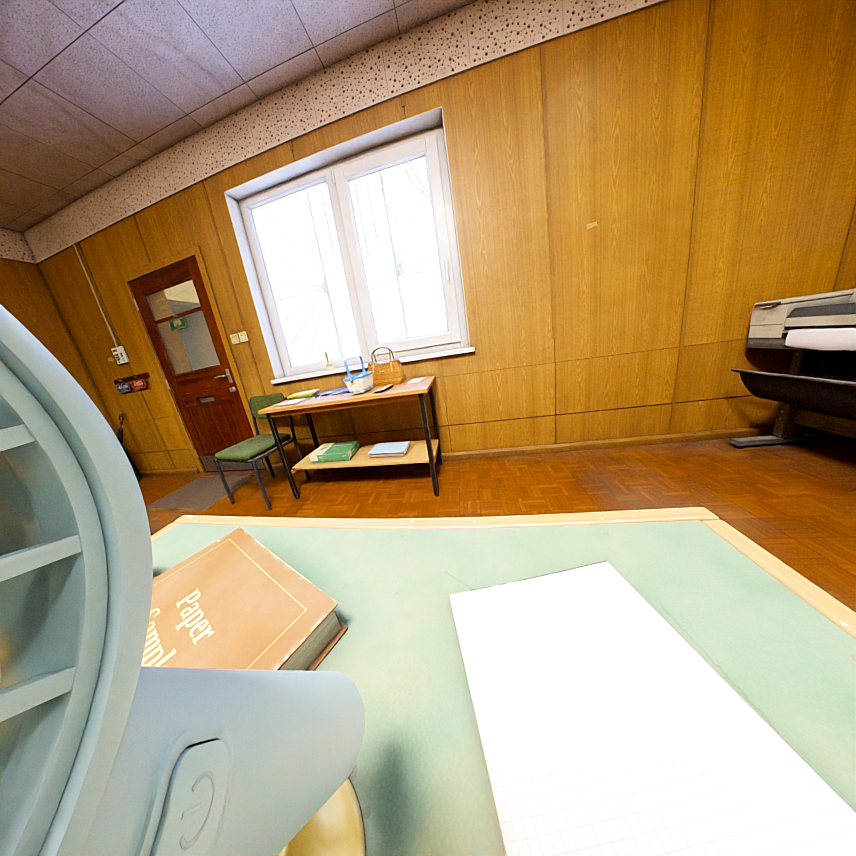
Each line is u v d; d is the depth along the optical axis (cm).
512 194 147.6
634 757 11.0
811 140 115.2
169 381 241.8
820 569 77.6
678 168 129.0
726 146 122.3
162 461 281.0
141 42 114.0
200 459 266.8
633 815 9.5
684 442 170.5
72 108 134.4
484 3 121.5
